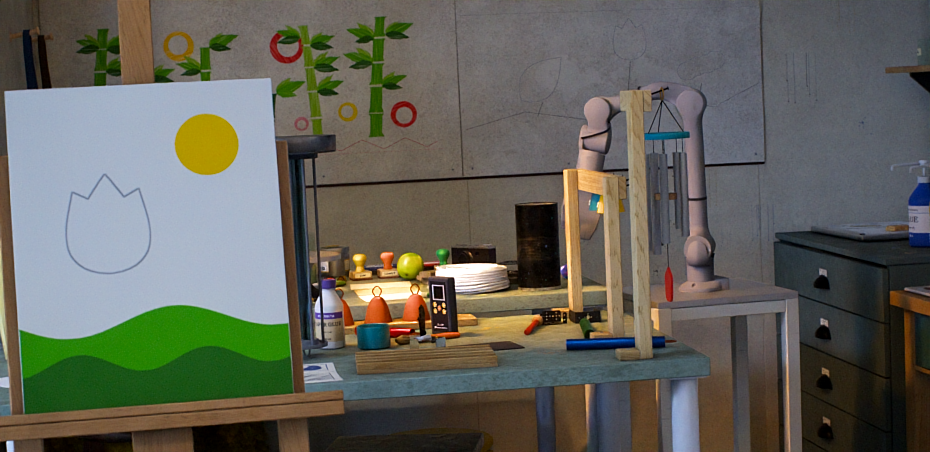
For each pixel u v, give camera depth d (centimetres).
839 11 546.7
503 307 385.3
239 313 255.1
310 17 523.5
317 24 523.9
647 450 550.8
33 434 244.3
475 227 536.8
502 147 535.0
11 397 252.3
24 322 248.9
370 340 342.2
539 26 533.3
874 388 464.3
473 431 434.2
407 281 423.8
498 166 535.4
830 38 547.1
